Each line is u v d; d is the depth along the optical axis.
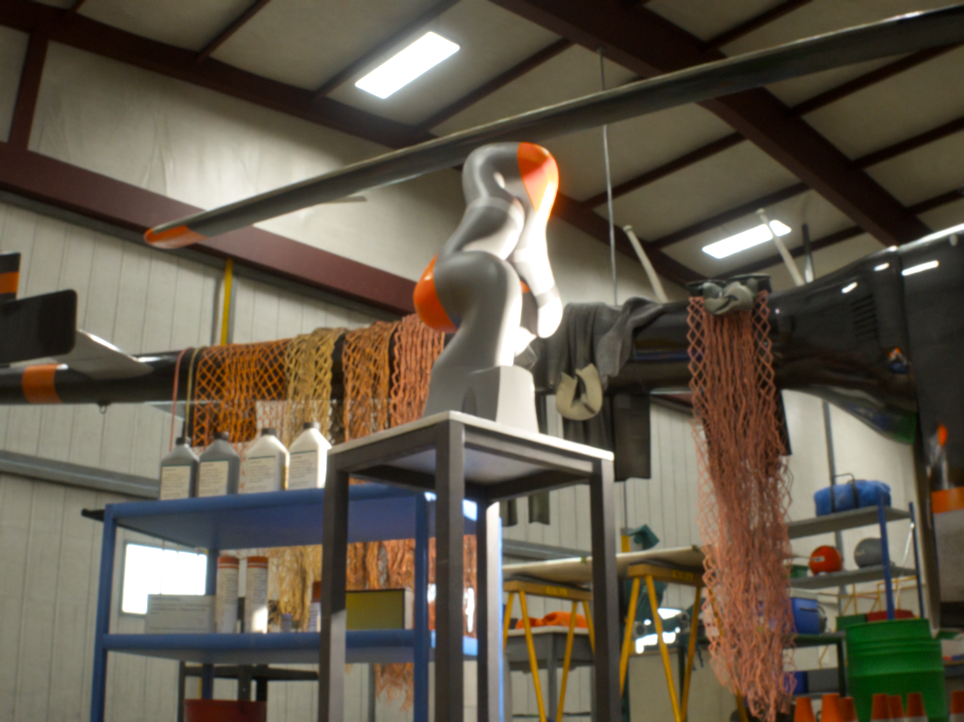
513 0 9.555
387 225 12.874
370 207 12.760
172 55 11.081
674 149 13.900
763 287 4.265
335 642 2.076
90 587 9.281
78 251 10.017
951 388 3.343
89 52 10.596
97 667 2.624
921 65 11.871
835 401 3.959
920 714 4.094
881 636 6.025
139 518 2.745
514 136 4.898
